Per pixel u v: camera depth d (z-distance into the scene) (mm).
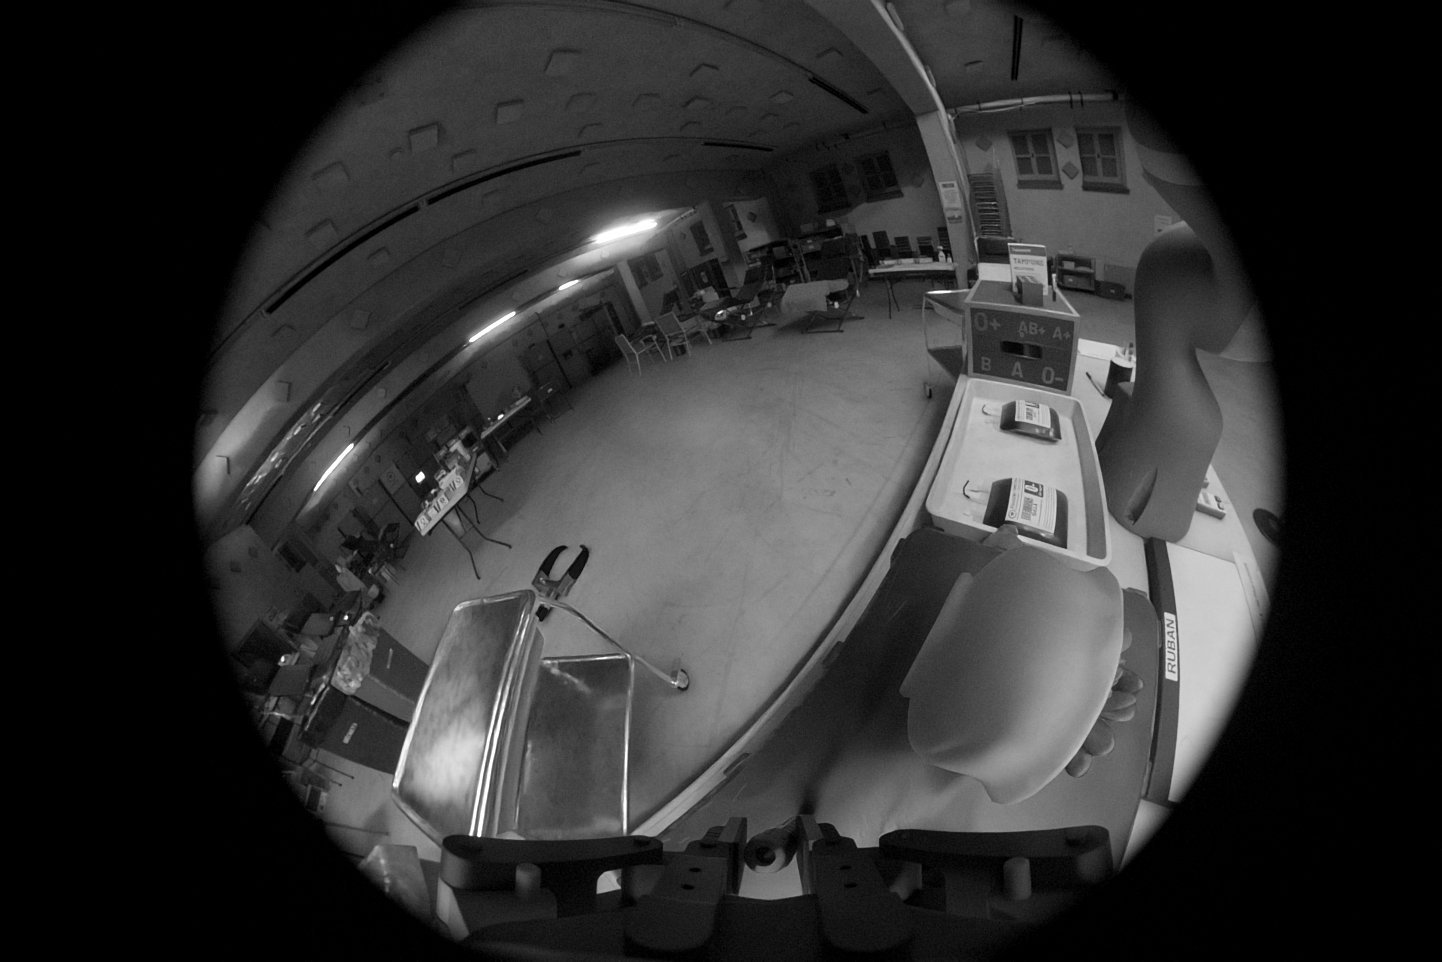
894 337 3124
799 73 1852
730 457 2225
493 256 3208
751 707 904
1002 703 58
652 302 14347
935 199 4417
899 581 215
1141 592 89
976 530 346
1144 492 192
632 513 2095
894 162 4314
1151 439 170
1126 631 55
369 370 3592
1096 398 426
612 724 628
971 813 67
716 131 3370
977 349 633
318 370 1484
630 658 792
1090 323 2035
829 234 6082
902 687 109
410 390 8107
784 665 1003
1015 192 2973
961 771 65
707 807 121
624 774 494
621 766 520
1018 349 716
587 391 6723
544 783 470
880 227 5908
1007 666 63
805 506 1614
